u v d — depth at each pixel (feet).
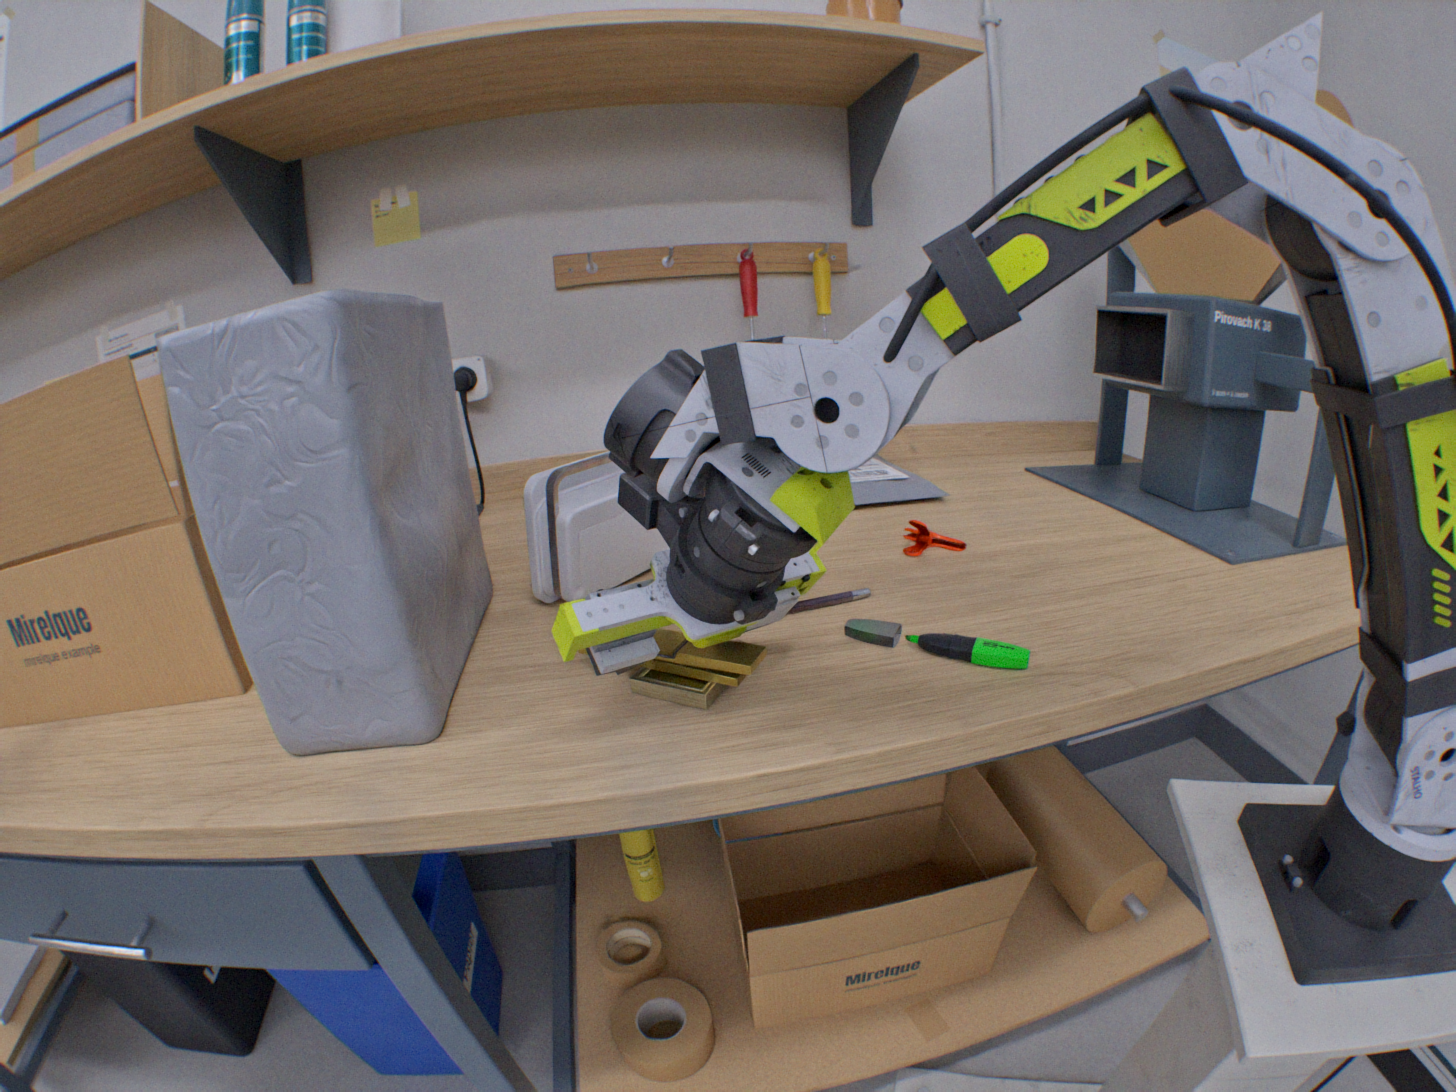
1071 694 1.334
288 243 2.379
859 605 1.817
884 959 2.692
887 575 2.006
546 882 4.388
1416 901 0.698
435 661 1.354
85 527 1.148
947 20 2.558
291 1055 2.845
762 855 3.445
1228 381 2.081
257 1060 2.749
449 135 2.421
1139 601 1.737
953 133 2.859
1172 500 2.592
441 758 1.236
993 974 2.950
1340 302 0.564
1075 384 3.623
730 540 0.985
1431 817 0.675
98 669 1.298
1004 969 2.968
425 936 1.451
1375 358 0.536
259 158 1.988
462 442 1.759
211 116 1.477
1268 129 0.417
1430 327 0.481
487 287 2.789
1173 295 2.128
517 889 4.355
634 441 1.006
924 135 2.845
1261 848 1.011
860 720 1.312
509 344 2.931
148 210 2.077
